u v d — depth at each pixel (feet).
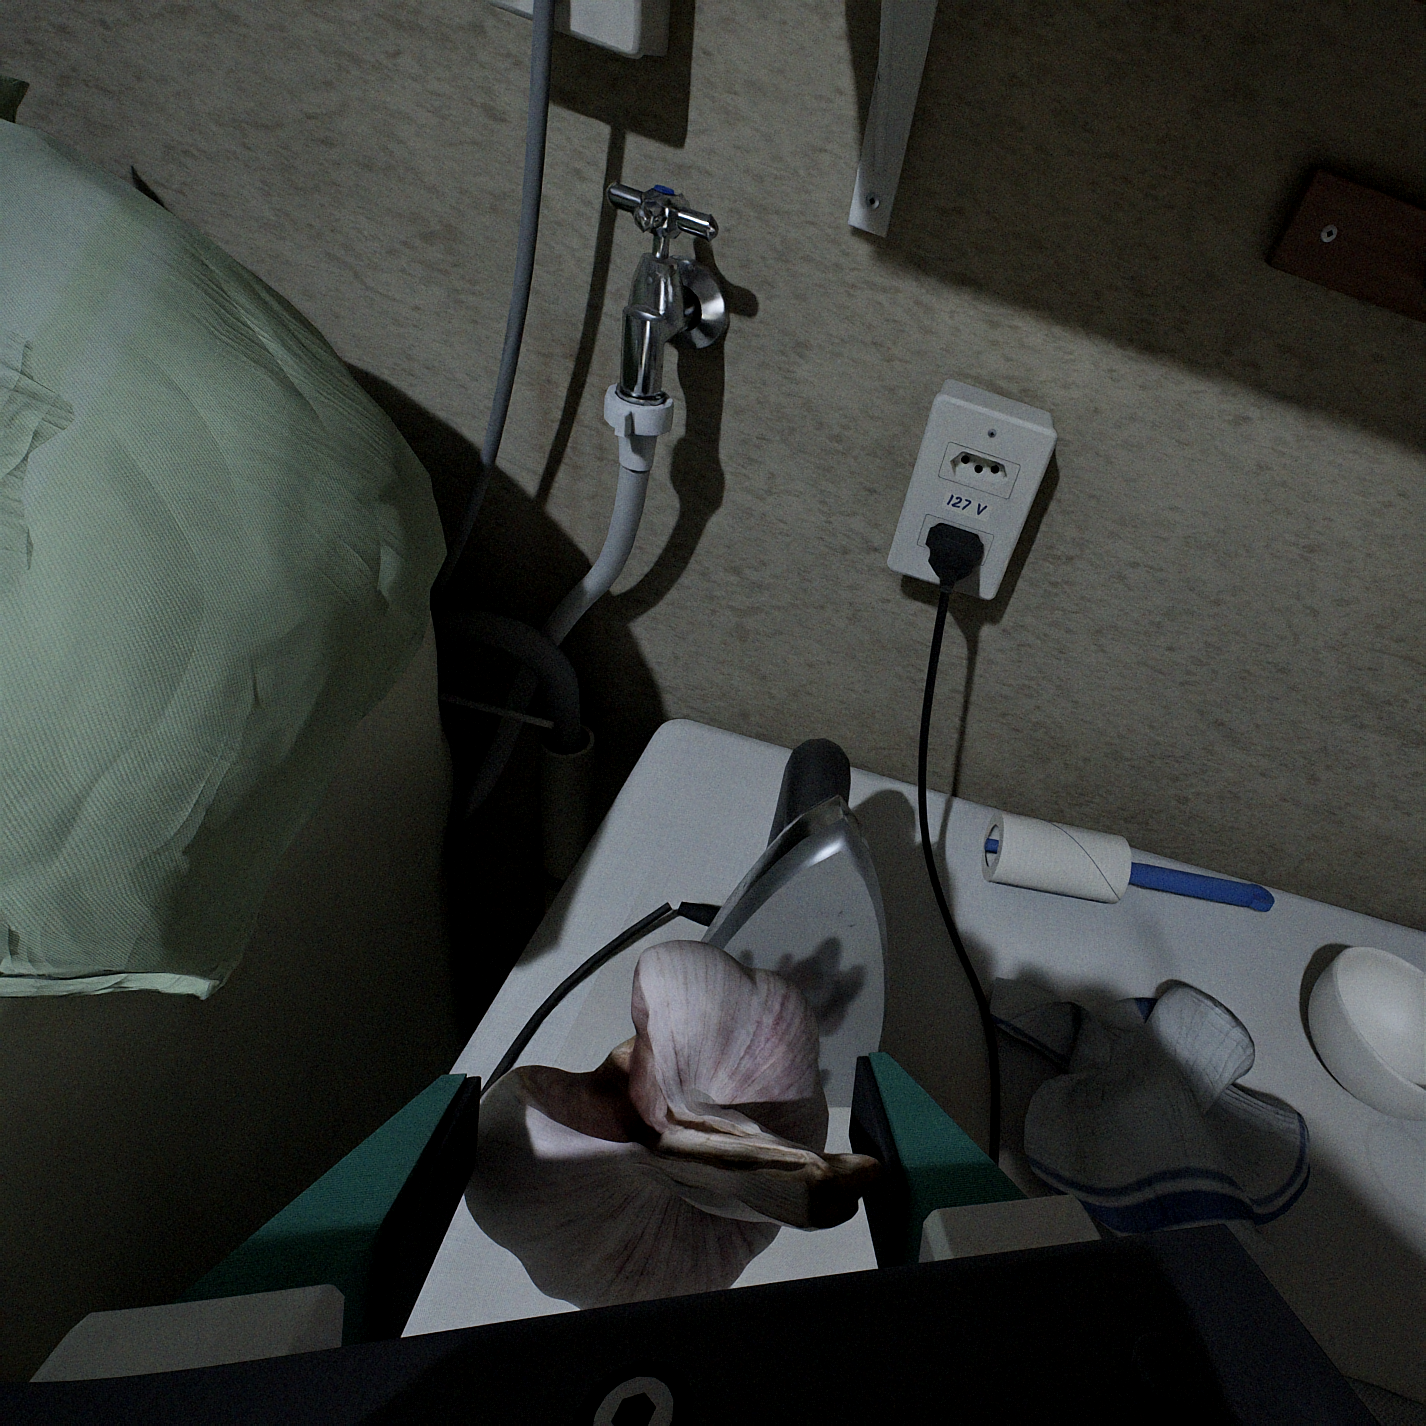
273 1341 0.226
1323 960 2.075
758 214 1.405
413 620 1.158
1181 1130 1.381
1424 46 1.181
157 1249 1.342
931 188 1.354
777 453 1.675
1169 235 1.360
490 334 1.587
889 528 1.754
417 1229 0.299
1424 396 1.474
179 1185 1.381
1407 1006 1.888
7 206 0.856
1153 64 1.225
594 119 1.344
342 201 1.468
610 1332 0.205
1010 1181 0.333
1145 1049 1.549
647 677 2.099
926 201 1.367
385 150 1.409
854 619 1.913
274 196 1.476
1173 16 1.190
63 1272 1.119
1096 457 1.610
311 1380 0.187
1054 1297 0.231
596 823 2.485
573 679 1.925
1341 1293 1.451
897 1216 0.331
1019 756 2.125
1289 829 2.189
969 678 1.983
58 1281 1.109
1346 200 1.252
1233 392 1.506
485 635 1.820
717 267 1.464
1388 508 1.611
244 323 1.014
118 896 0.748
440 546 1.243
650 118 1.335
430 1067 2.118
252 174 1.458
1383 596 1.731
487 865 2.681
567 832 2.207
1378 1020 1.904
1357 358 1.447
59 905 0.711
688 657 2.042
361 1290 0.268
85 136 1.449
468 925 2.915
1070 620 1.851
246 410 0.957
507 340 1.415
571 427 1.690
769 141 1.337
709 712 2.151
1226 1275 0.246
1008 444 1.473
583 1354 0.199
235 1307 0.234
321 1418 0.179
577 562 1.901
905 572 1.662
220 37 1.336
